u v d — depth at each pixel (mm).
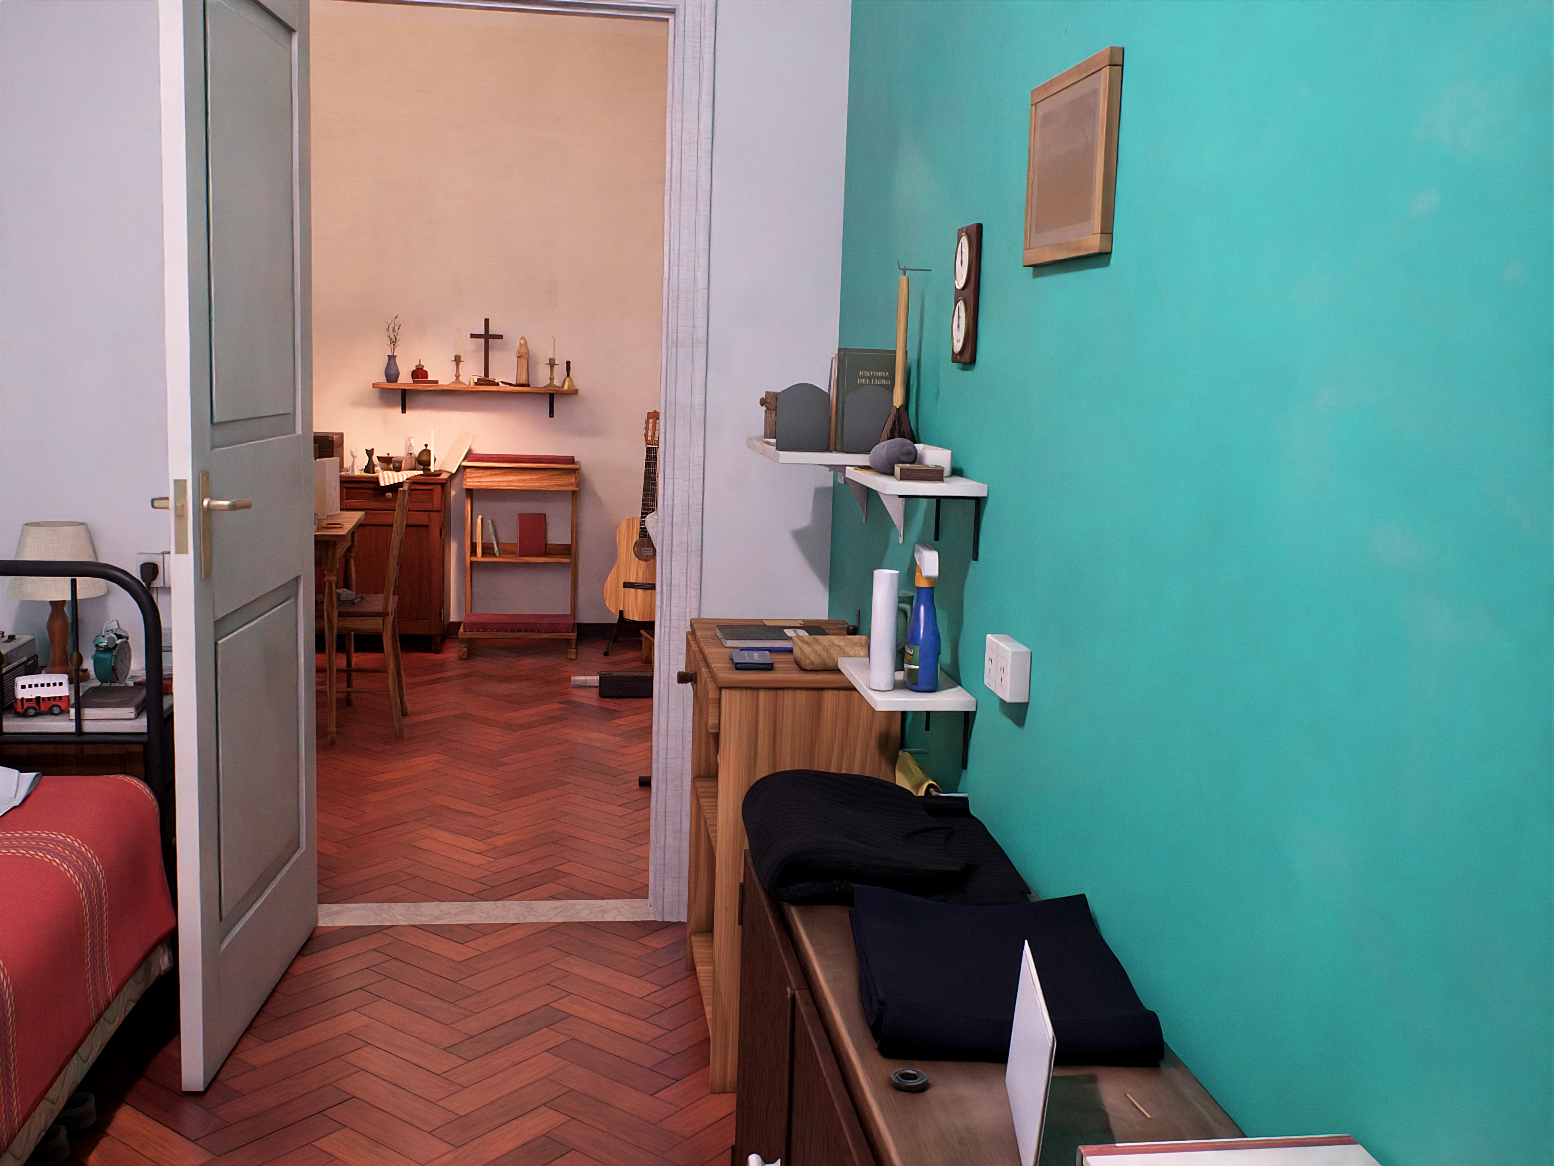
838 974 1683
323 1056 2969
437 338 7110
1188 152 1581
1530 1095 1004
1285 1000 1344
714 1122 2766
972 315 2376
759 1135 2047
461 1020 3149
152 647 2916
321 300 7015
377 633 6829
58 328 3366
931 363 2683
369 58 6896
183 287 2596
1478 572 1069
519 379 7105
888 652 2378
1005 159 2245
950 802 2245
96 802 2732
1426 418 1137
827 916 1857
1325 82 1296
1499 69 1054
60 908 2369
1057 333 1996
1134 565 1715
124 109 3322
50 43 3283
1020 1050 1372
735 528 3636
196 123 2615
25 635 3162
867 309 3263
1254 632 1415
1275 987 1363
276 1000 3216
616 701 6089
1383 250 1200
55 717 2999
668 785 3695
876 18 3211
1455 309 1102
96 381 3392
